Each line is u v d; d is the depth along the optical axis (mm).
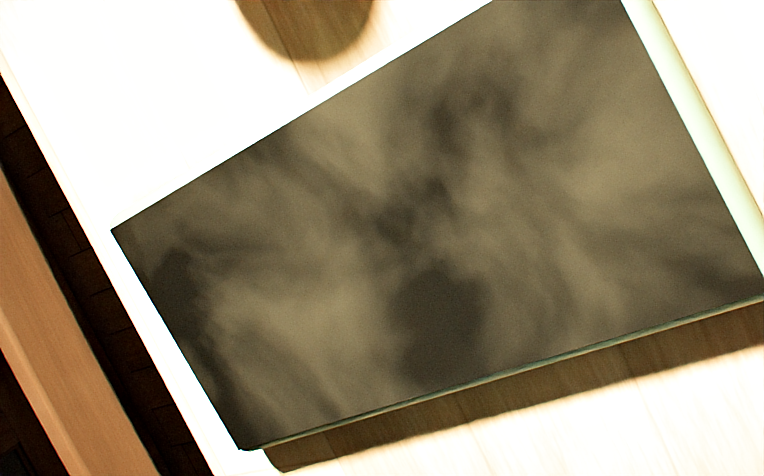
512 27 138
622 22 130
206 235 185
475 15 140
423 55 147
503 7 138
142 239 195
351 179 163
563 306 151
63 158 213
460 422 183
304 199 169
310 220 171
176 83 188
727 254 134
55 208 1339
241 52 177
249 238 180
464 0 144
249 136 173
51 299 423
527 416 175
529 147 144
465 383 167
